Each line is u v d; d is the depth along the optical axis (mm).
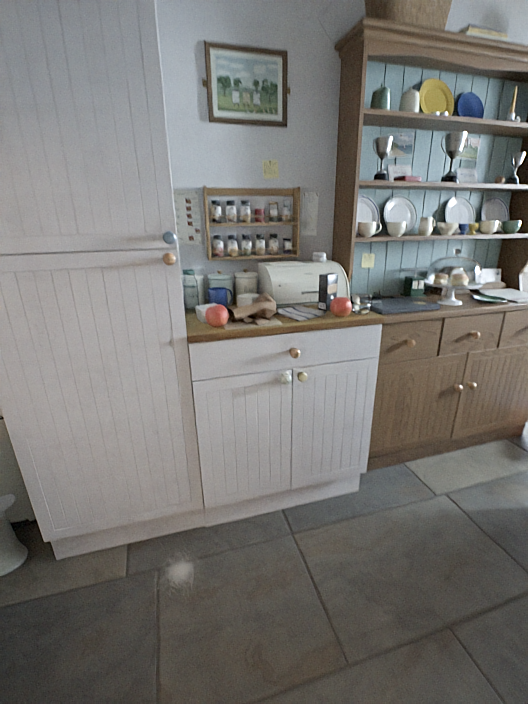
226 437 1335
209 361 1212
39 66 841
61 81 862
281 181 1645
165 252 1064
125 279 1058
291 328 1247
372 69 1573
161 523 1456
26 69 836
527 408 2041
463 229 1824
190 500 1397
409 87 1527
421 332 1629
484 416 1955
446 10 1407
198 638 1105
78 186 946
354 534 1471
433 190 1858
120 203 988
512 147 1907
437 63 1587
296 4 1428
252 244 1706
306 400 1383
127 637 1109
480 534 1457
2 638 1106
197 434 1295
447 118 1563
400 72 1611
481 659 1034
